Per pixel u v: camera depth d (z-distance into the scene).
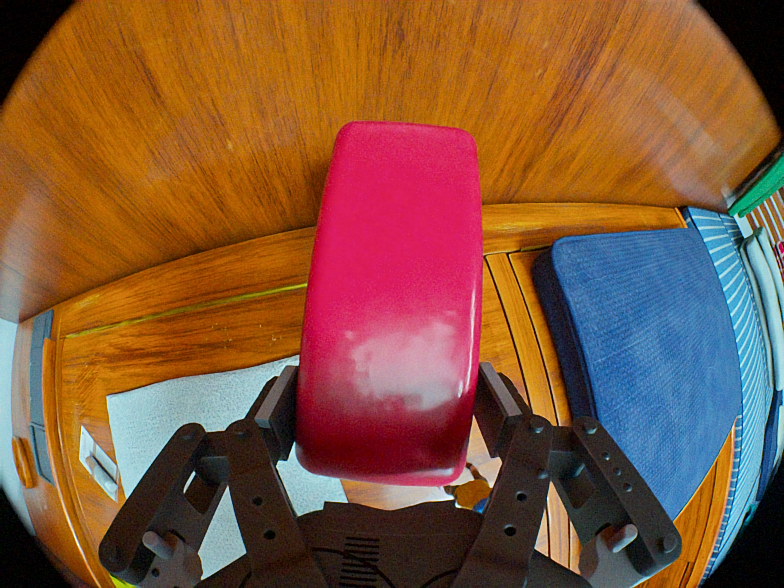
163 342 0.226
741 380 0.190
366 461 0.084
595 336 0.204
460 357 0.089
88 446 0.158
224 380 0.215
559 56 0.120
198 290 0.249
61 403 0.168
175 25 0.060
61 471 0.117
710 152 0.177
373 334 0.091
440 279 0.094
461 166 0.101
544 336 0.251
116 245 0.200
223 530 0.159
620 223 0.325
